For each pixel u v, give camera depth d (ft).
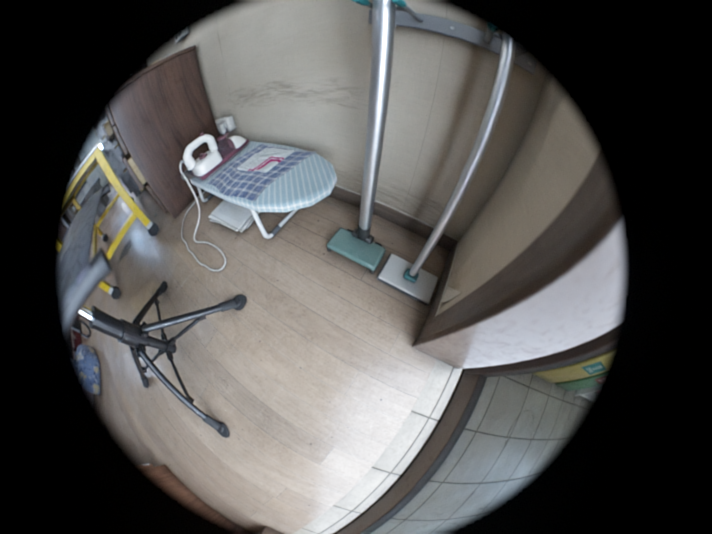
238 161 1.831
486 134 0.593
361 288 1.839
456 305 1.111
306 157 1.764
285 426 1.228
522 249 0.597
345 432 1.217
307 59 0.960
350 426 1.245
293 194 1.482
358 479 0.955
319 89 1.233
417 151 1.364
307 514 0.665
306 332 1.644
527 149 0.629
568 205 0.280
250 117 1.832
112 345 1.277
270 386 1.401
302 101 1.412
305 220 2.244
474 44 0.331
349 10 0.409
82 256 0.178
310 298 1.794
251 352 1.539
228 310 1.721
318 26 0.607
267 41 0.787
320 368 1.495
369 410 1.313
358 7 0.366
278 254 2.024
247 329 1.640
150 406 1.039
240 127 2.060
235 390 1.353
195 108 1.593
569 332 0.336
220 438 1.075
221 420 1.181
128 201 1.469
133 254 2.101
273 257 2.007
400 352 1.549
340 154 1.818
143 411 0.958
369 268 1.833
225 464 0.914
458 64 0.555
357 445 1.150
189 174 1.873
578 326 0.286
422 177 1.549
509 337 0.633
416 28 0.429
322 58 0.924
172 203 2.216
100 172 4.743
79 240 0.206
